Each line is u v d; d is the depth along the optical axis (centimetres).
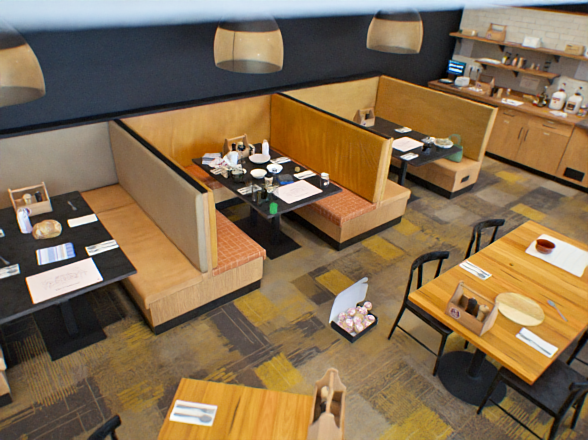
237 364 322.9
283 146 549.5
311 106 493.3
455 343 351.0
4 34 259.1
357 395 304.9
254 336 347.2
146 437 271.5
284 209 376.2
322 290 398.9
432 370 326.7
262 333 350.3
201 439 196.1
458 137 573.6
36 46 372.6
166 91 463.2
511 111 640.2
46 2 36.0
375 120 595.5
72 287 278.2
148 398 295.0
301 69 564.5
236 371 317.4
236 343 340.1
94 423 277.8
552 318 274.9
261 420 205.5
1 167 386.8
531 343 255.3
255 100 527.8
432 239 481.1
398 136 545.7
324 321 365.2
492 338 257.7
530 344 254.6
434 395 307.9
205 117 494.3
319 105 597.8
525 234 359.9
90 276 288.2
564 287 302.3
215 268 349.5
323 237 466.9
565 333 264.1
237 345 338.4
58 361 317.5
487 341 255.5
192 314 357.6
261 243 457.3
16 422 275.8
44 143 400.7
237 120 523.5
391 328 344.3
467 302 274.4
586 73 599.8
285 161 462.7
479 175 633.2
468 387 311.9
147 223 401.9
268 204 382.4
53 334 338.0
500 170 652.4
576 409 281.2
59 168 418.5
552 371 273.1
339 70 607.5
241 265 366.8
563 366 277.0
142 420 281.1
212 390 218.2
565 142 595.0
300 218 491.0
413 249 462.6
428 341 351.5
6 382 277.2
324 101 600.4
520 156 649.4
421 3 64.6
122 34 411.2
